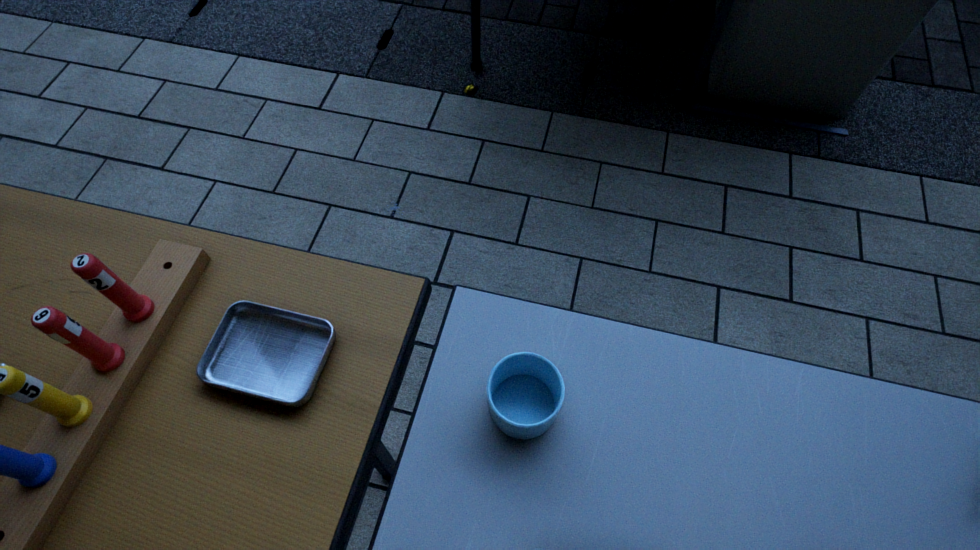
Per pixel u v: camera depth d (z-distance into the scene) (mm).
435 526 389
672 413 426
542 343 455
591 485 401
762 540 383
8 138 1510
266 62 1648
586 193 1404
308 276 487
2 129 1526
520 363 420
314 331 460
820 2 1258
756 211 1372
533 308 470
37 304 477
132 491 402
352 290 480
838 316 1232
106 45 1690
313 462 411
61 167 1460
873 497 396
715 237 1336
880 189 1401
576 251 1321
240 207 1392
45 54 1672
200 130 1523
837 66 1380
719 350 451
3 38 1709
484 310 470
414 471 407
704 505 394
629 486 401
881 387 435
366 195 1407
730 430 419
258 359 449
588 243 1331
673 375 441
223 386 425
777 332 1215
